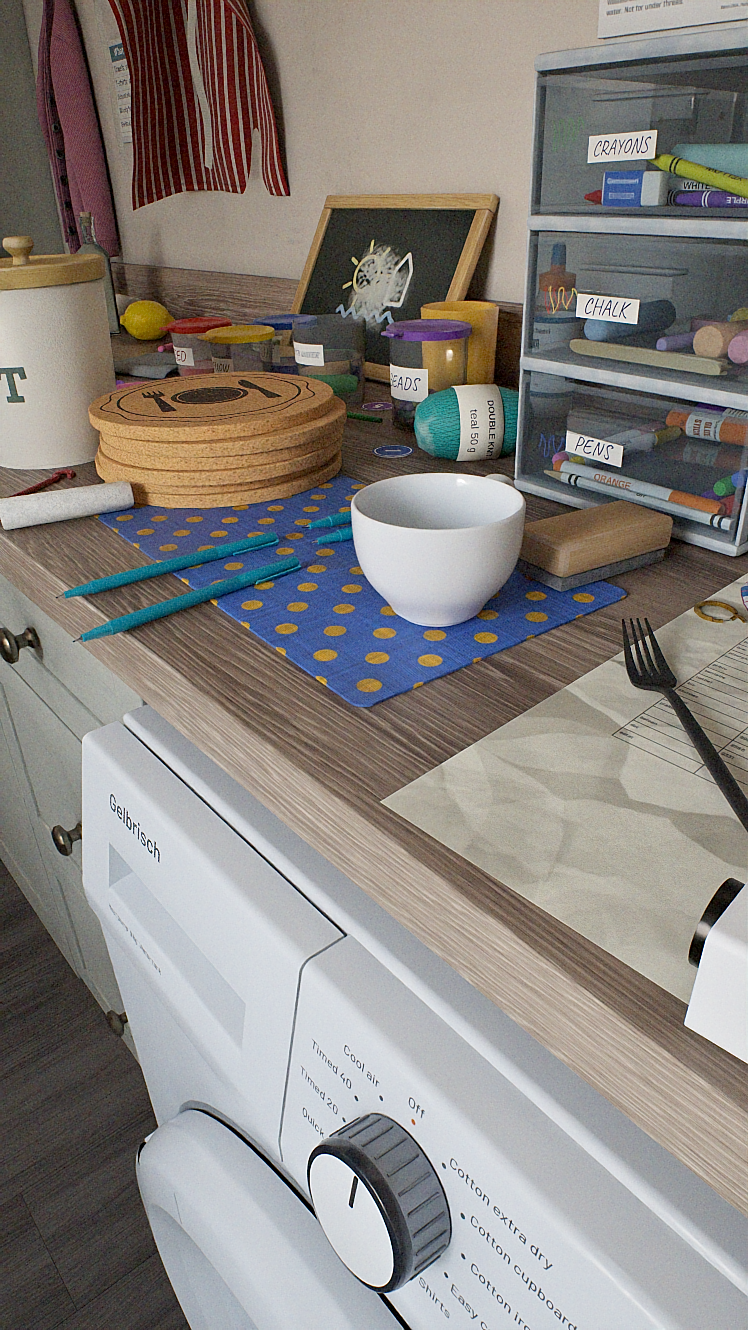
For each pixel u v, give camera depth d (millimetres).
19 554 585
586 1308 257
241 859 411
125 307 1462
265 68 1127
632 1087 254
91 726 668
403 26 929
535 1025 284
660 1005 252
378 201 1033
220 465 621
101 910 531
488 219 913
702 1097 231
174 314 1502
